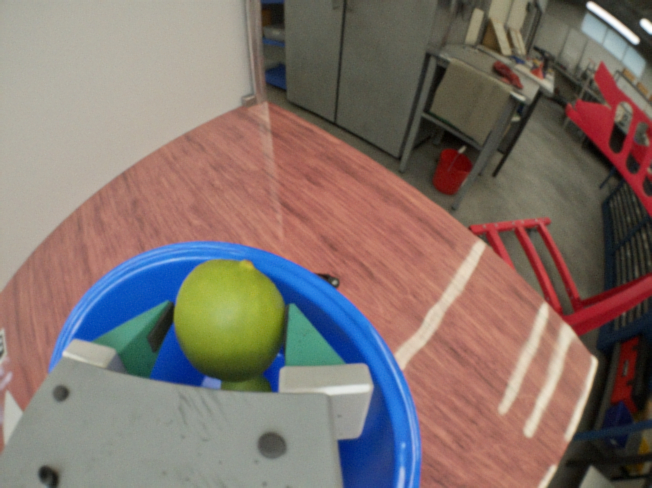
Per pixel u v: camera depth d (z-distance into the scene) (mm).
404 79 1257
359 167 612
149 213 518
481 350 389
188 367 297
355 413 75
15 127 234
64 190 461
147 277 168
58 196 452
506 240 1461
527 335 400
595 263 1407
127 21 313
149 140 609
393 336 405
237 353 105
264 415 52
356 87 1535
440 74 1325
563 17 2305
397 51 1150
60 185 442
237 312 106
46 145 345
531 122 2657
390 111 1487
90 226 493
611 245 1407
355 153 641
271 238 494
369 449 153
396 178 599
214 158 618
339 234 505
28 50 147
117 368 71
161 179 577
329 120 2028
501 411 326
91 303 141
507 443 290
